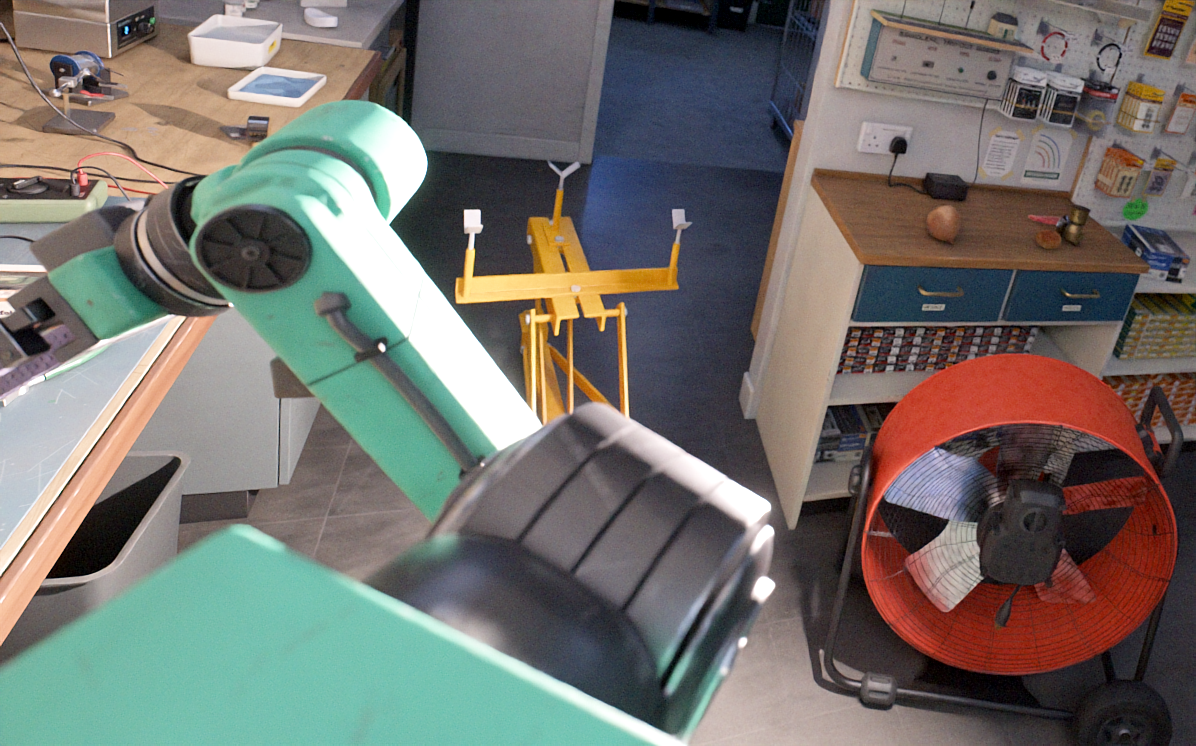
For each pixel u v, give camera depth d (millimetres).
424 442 387
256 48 1708
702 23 7022
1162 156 2656
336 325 348
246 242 332
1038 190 2501
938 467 1687
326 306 346
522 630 192
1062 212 2419
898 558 1825
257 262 336
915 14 2085
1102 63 2403
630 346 2561
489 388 417
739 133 4673
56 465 780
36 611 1207
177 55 1697
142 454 1425
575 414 263
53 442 801
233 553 174
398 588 197
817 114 2115
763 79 5881
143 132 1382
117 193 1206
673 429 2266
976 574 1738
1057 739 1710
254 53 1710
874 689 1652
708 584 232
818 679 1691
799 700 1638
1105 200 2623
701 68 5712
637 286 2028
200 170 1322
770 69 6197
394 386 367
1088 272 2120
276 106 1604
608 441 260
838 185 2133
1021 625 1807
